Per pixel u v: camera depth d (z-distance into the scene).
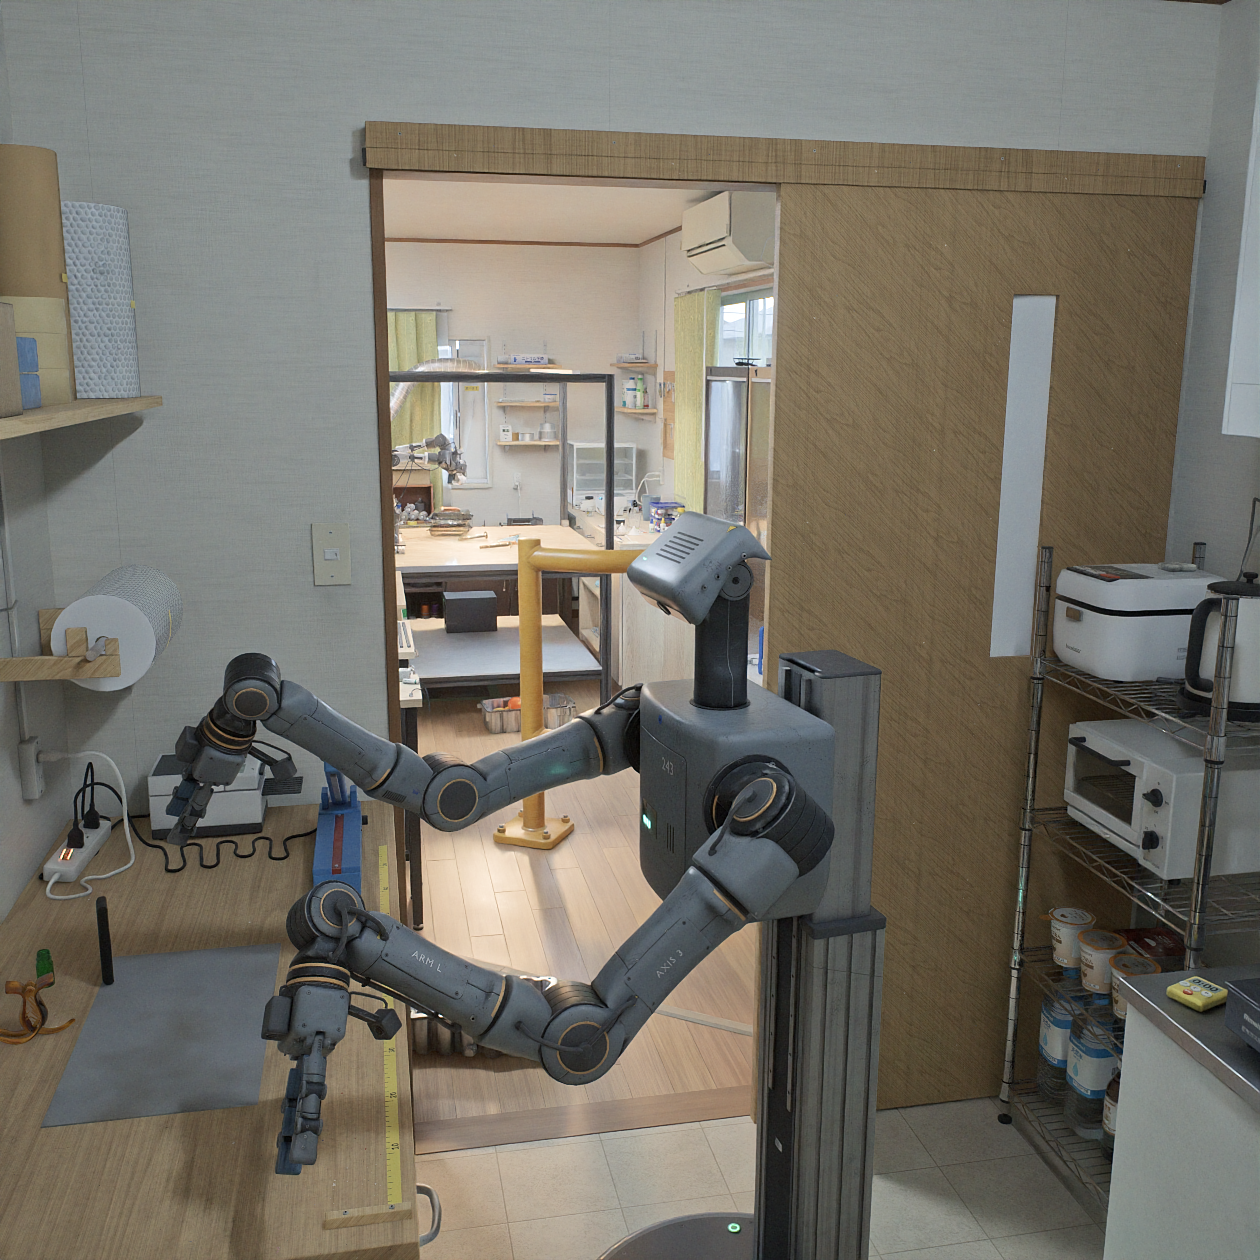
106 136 2.173
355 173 2.266
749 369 4.607
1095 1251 2.396
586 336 7.962
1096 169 2.484
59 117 2.152
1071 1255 2.385
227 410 2.303
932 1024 2.817
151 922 1.911
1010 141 2.499
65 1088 1.470
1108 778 2.407
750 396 4.590
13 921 1.912
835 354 2.458
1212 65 2.553
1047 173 2.465
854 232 2.417
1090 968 2.519
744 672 1.629
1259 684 2.114
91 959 1.792
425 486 7.563
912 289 2.463
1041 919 2.820
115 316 1.998
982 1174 2.622
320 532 2.375
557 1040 1.359
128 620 1.896
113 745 2.383
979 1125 2.791
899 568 2.577
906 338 2.481
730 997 3.349
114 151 2.180
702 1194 2.554
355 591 2.417
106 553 2.311
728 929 1.417
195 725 2.407
